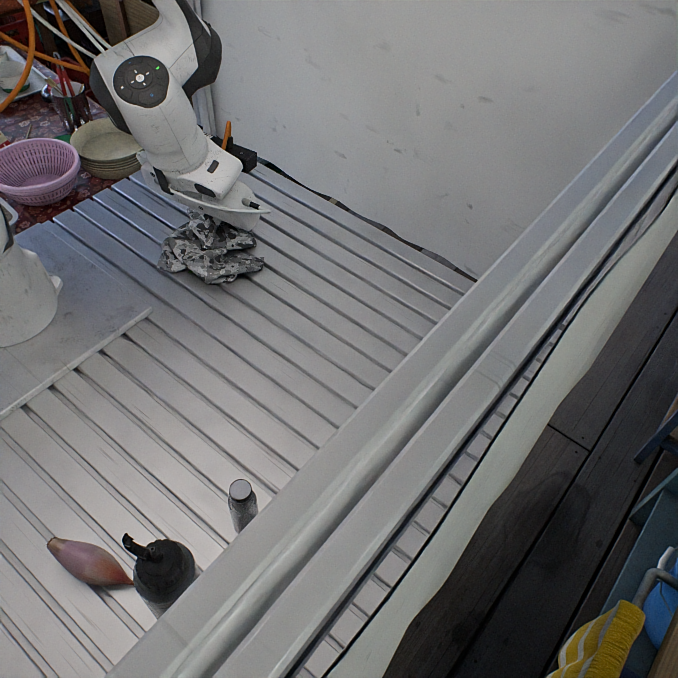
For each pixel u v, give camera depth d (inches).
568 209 9.62
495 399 7.56
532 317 8.08
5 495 30.65
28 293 34.74
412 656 58.45
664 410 78.46
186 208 45.05
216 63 32.28
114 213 44.68
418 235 43.05
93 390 34.39
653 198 11.24
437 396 7.50
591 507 69.28
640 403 78.97
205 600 5.58
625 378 81.47
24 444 32.01
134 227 43.88
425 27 33.05
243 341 37.24
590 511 68.96
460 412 7.05
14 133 80.06
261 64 43.08
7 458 31.44
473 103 34.01
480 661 58.44
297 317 38.72
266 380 35.47
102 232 43.58
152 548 21.11
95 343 35.81
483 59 32.03
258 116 46.66
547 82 30.48
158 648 5.30
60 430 32.65
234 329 37.81
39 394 34.03
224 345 37.31
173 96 28.95
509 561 64.87
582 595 63.01
